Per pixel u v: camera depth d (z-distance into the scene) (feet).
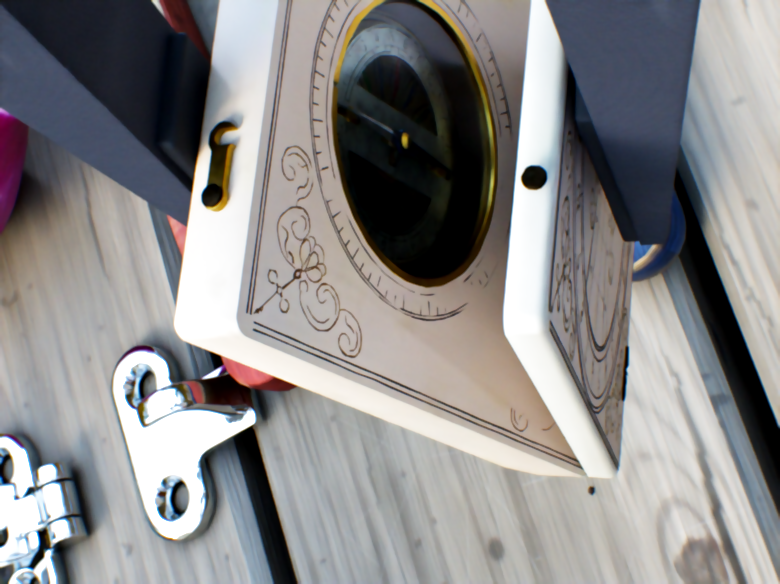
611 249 0.667
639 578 0.931
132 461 1.125
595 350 0.629
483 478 0.993
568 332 0.555
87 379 1.176
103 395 1.166
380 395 0.615
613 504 0.945
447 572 0.998
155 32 0.568
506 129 0.697
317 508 1.055
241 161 0.566
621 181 0.560
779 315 0.905
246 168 0.564
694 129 0.946
